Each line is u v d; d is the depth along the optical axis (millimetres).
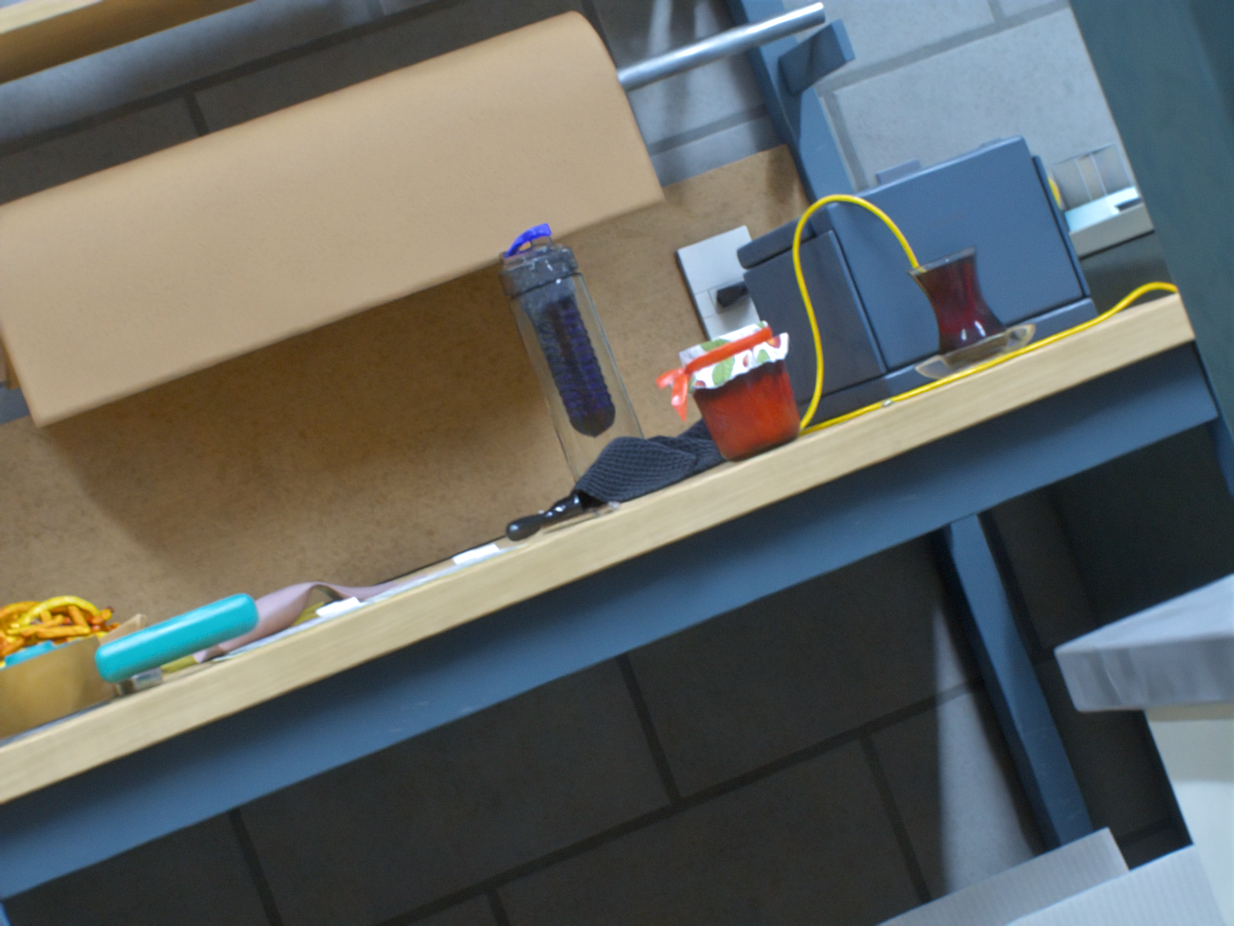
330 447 3229
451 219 3045
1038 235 2878
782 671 3354
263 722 2502
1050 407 2678
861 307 2833
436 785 3258
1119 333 2660
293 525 3214
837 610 3374
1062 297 2878
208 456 3199
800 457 2586
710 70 3390
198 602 3185
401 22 3316
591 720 3302
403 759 3253
